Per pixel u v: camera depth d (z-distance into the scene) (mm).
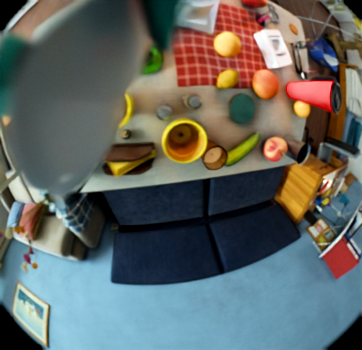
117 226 1146
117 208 872
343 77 636
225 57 285
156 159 410
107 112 53
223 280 694
